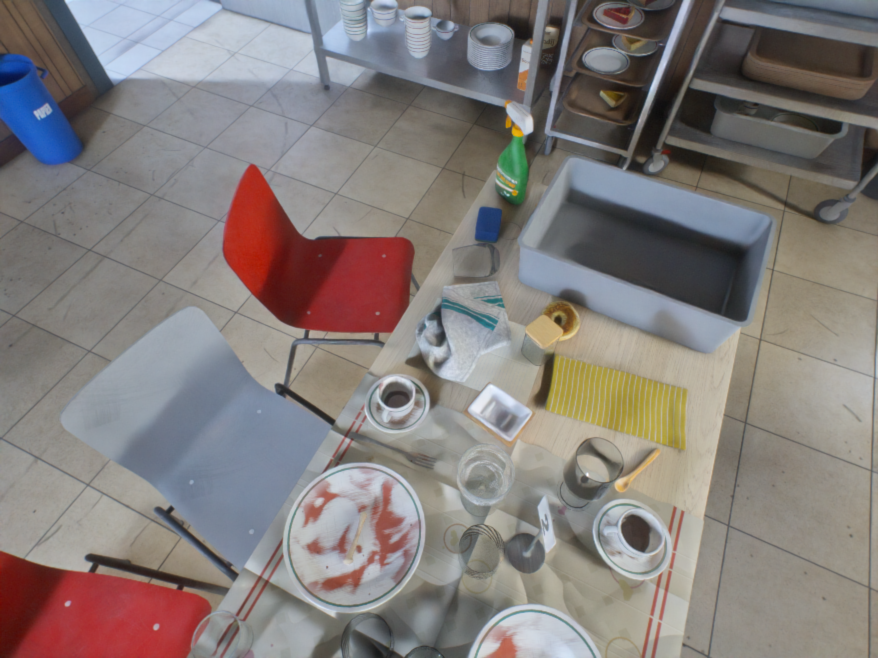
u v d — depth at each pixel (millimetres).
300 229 2478
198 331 1307
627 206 1436
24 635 1186
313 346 2125
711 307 1313
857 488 1816
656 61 2395
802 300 2244
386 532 1018
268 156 2761
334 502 1049
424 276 2322
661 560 986
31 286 2292
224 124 2903
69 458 1877
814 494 1804
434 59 2801
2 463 1870
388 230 2474
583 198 1482
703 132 2484
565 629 890
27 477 1842
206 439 1425
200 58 3246
